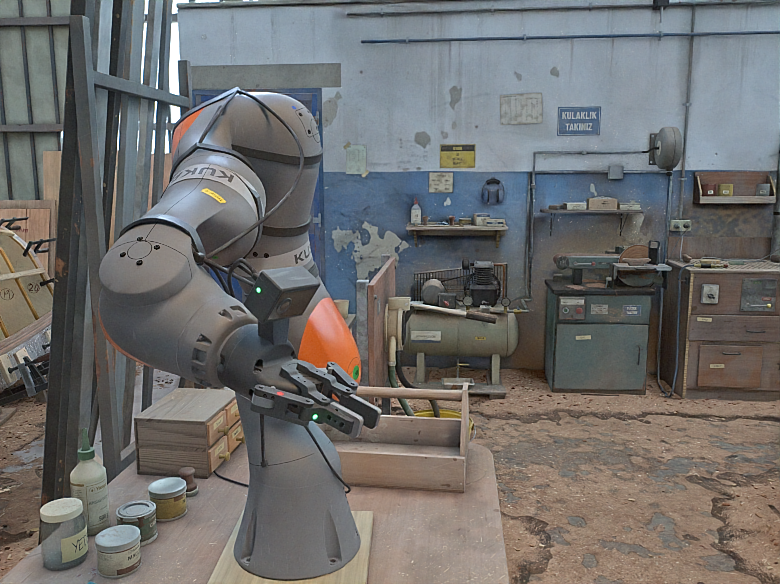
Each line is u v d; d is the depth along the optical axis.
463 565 1.283
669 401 4.498
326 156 5.129
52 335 2.259
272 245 1.106
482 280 4.744
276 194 1.075
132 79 2.426
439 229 4.878
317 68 5.027
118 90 2.268
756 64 4.737
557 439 3.898
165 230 0.770
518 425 4.119
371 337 2.061
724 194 4.770
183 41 5.092
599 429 4.049
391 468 1.590
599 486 3.308
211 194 0.873
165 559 1.307
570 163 4.966
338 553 1.258
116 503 1.532
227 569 1.245
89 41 2.068
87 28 2.056
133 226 0.789
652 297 5.067
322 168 5.143
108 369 2.206
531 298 5.007
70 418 2.401
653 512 3.051
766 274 4.364
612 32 4.793
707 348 4.461
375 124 5.055
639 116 4.867
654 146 4.879
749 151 4.835
